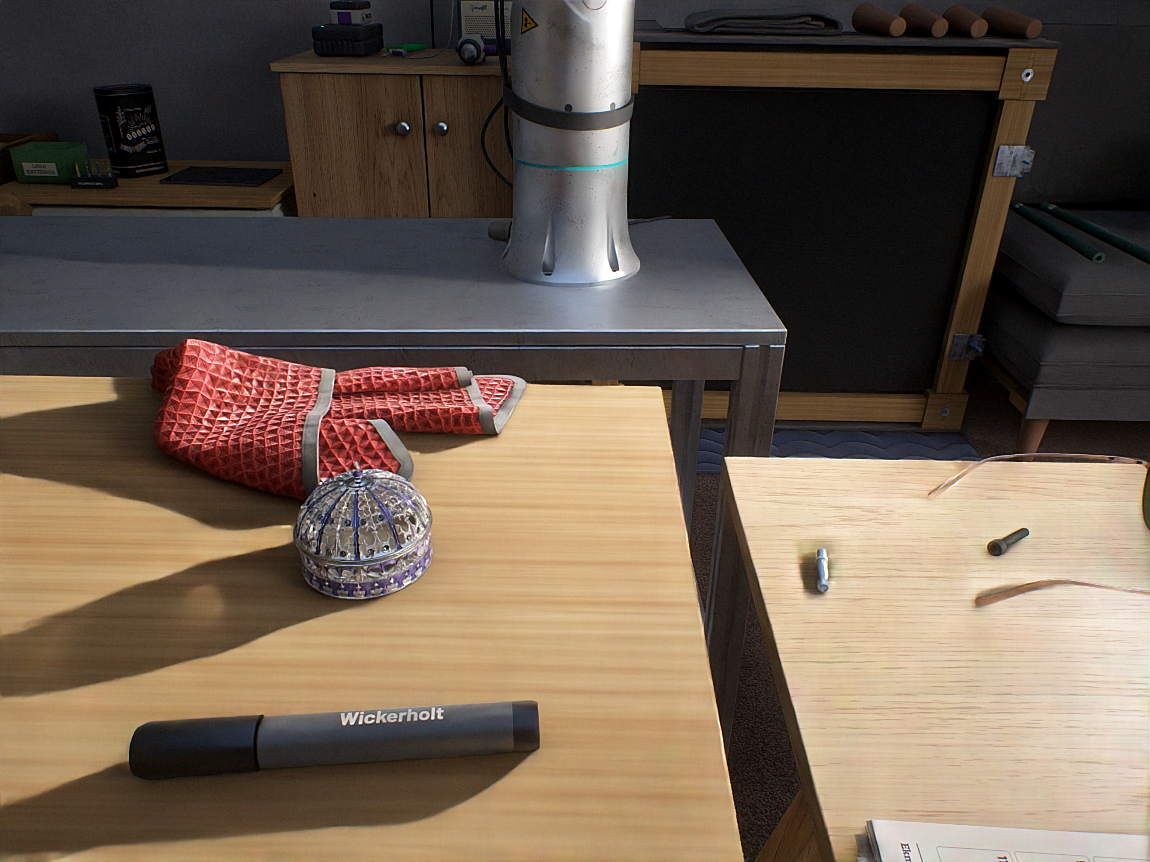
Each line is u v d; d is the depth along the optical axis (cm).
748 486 61.2
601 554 40.5
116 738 30.6
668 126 171.0
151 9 223.0
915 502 59.7
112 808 28.1
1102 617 49.4
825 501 59.6
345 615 36.5
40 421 51.1
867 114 169.5
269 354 81.5
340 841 27.2
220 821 27.8
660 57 163.0
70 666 33.7
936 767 40.0
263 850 26.9
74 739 30.5
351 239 106.1
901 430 200.6
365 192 199.7
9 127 237.3
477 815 28.1
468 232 109.5
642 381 197.6
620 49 84.4
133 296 87.5
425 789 28.9
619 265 93.7
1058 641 47.6
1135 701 43.8
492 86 188.5
